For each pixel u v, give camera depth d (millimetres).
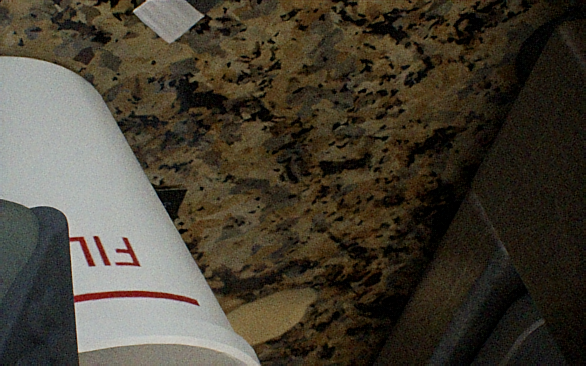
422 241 341
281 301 339
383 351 351
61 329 101
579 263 256
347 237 325
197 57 244
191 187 280
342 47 258
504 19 270
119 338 179
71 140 212
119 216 202
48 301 97
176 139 263
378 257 340
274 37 247
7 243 94
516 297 305
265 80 258
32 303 92
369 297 358
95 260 191
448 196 326
